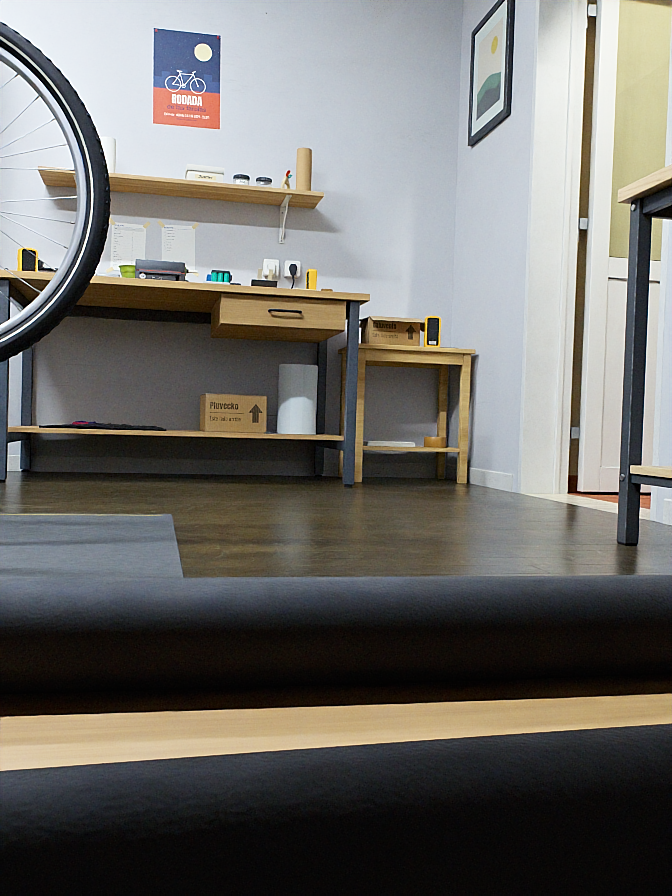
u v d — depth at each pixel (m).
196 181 3.475
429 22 3.900
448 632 0.163
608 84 3.177
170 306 3.505
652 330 3.269
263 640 0.156
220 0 3.689
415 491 3.130
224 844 0.069
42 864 0.065
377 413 3.915
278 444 3.818
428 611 0.164
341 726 0.146
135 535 1.717
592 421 3.215
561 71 3.164
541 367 3.190
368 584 0.167
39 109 3.542
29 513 2.039
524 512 2.471
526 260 3.187
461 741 0.084
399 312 3.920
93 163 1.435
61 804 0.069
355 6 3.821
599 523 2.239
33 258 3.199
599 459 3.227
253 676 0.159
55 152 3.562
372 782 0.076
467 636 0.164
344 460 3.222
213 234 3.720
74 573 1.286
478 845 0.073
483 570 1.448
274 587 0.163
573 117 3.181
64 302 1.435
